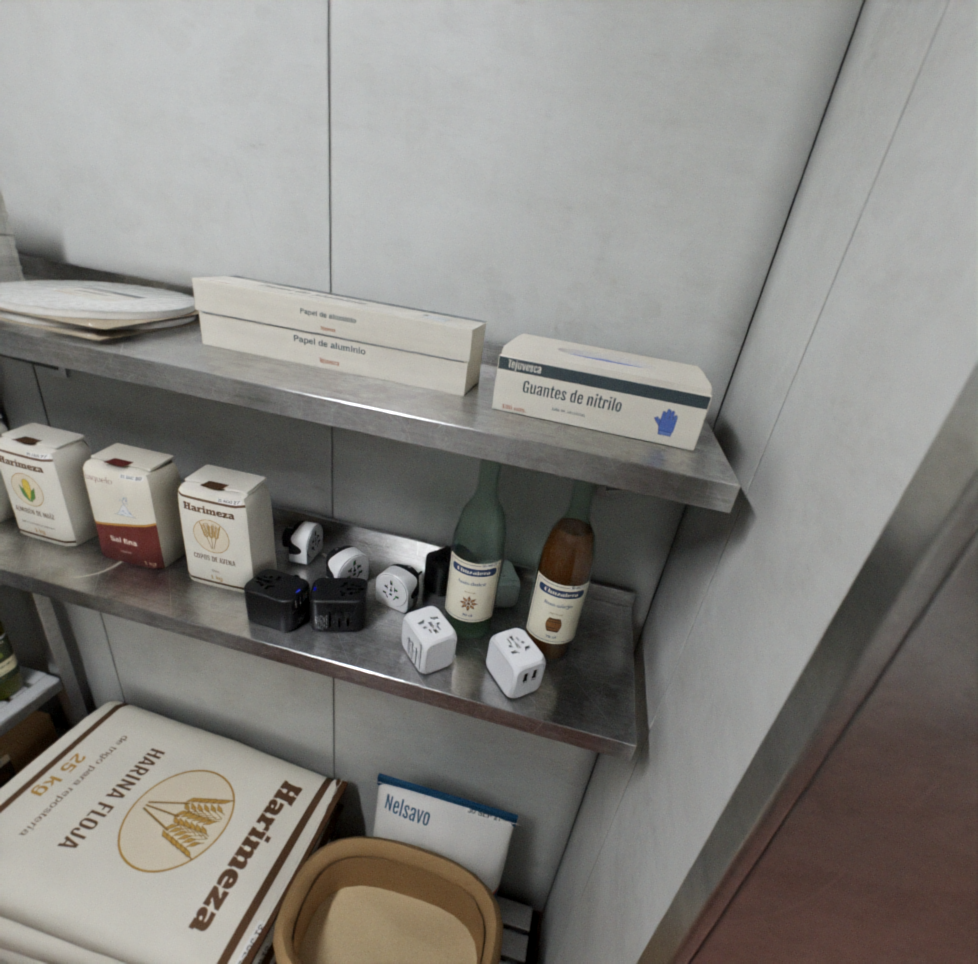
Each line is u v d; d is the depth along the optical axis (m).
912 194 0.338
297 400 0.506
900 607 0.244
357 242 0.703
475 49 0.586
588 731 0.618
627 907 0.604
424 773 1.165
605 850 0.778
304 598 0.701
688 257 0.629
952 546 0.227
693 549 0.673
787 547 0.403
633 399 0.507
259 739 1.244
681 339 0.670
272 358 0.594
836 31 0.519
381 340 0.559
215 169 0.701
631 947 0.557
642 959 0.474
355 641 0.693
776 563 0.416
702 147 0.581
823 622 0.328
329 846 0.965
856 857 0.319
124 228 0.764
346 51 0.612
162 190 0.729
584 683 0.686
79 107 0.704
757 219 0.598
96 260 0.796
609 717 0.641
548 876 1.234
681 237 0.622
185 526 0.710
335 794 1.158
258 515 0.715
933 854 0.305
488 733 1.065
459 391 0.569
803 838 0.321
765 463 0.488
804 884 0.339
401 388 0.562
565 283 0.670
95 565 0.753
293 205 0.700
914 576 0.237
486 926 0.904
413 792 1.045
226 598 0.731
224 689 1.189
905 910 0.329
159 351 0.555
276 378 0.530
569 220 0.639
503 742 1.067
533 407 0.533
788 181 0.578
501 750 1.079
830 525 0.346
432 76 0.605
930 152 0.328
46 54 0.684
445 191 0.654
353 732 1.156
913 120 0.359
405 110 0.625
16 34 0.681
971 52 0.309
